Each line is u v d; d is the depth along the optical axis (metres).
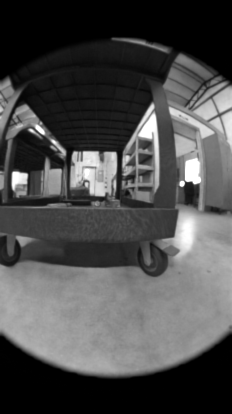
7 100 1.428
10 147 0.463
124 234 0.237
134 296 0.217
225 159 1.275
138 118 0.477
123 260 0.395
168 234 0.254
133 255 0.433
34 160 1.094
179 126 2.056
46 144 0.805
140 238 0.244
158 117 0.214
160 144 0.227
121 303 0.194
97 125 0.570
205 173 1.748
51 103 0.290
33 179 1.967
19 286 0.169
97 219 0.224
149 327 0.119
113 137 0.748
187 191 3.013
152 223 0.242
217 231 0.633
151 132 2.012
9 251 0.229
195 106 2.326
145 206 0.473
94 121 0.521
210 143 1.418
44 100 0.257
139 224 0.238
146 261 0.290
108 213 0.225
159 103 0.205
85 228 0.223
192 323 0.096
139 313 0.161
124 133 0.676
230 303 0.087
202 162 1.699
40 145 0.792
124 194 3.434
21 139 0.537
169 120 0.218
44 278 0.240
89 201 0.788
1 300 0.092
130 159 2.459
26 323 0.077
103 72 0.169
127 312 0.166
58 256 0.378
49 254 0.379
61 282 0.243
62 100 0.295
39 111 0.321
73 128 0.569
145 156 2.281
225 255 0.306
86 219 0.221
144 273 0.312
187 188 3.002
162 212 0.241
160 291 0.224
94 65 0.136
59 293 0.200
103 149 1.011
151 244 0.294
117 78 0.202
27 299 0.142
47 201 0.665
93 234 0.227
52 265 0.313
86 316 0.148
